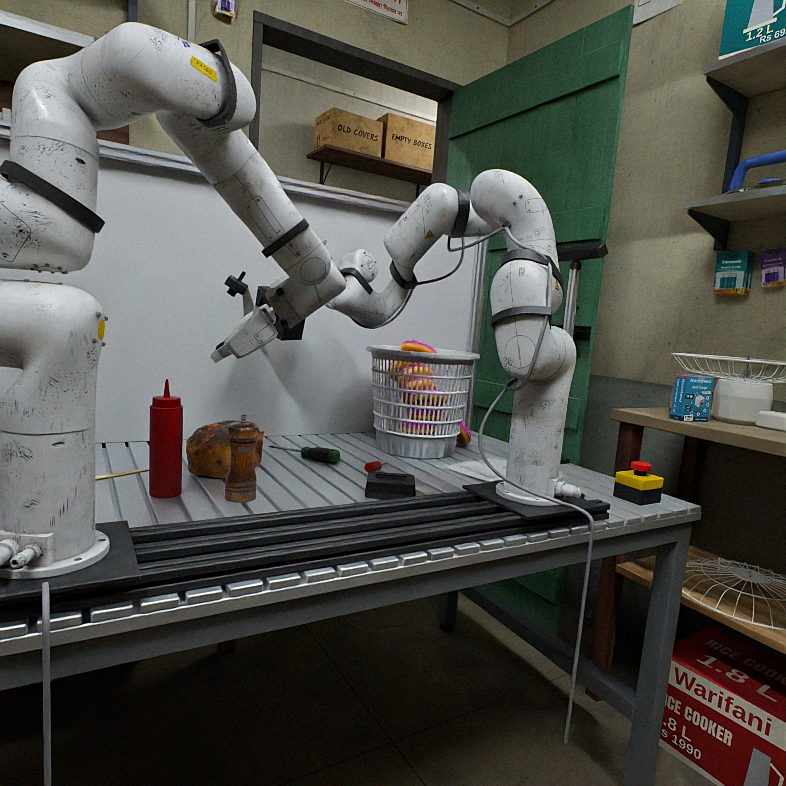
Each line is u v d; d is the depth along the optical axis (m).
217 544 0.728
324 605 0.751
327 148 2.957
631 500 1.147
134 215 1.280
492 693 1.587
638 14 1.854
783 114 1.492
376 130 3.103
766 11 1.330
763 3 1.336
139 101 0.605
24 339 0.565
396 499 0.961
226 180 0.787
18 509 0.589
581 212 1.743
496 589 2.104
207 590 0.662
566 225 1.792
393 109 3.399
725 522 1.628
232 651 1.685
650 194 1.828
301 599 0.732
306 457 1.323
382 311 1.183
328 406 1.600
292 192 1.445
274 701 1.489
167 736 1.340
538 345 0.872
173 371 1.375
